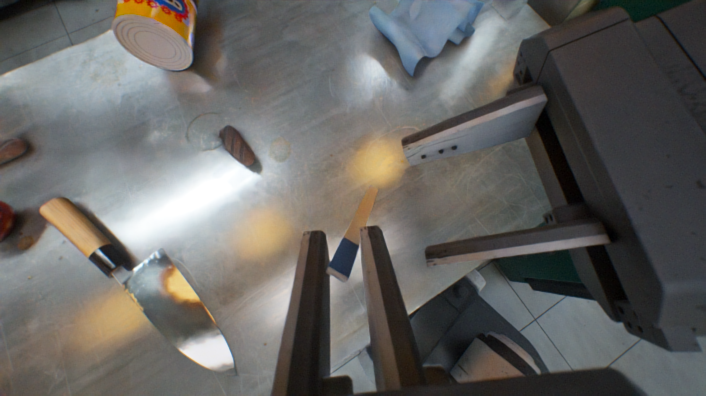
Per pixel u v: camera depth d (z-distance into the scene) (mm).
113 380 274
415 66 377
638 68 78
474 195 327
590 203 88
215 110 358
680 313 68
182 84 369
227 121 354
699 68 74
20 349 282
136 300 283
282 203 324
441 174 334
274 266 304
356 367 1067
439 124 116
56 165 337
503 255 93
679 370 1067
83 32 1513
